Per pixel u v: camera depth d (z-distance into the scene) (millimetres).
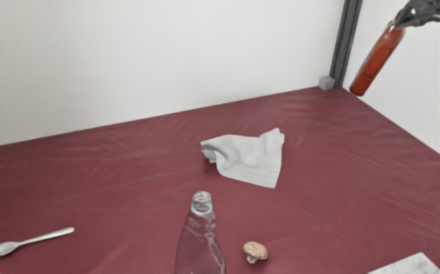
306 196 984
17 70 1028
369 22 1297
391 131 1238
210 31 1189
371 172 1070
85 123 1181
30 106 1090
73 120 1161
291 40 1322
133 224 890
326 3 1302
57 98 1108
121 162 1067
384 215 941
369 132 1229
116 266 798
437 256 847
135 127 1207
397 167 1091
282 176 1043
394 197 993
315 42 1366
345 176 1052
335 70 1428
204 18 1160
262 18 1236
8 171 1022
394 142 1189
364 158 1119
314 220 919
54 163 1055
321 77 1448
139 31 1103
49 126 1141
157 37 1133
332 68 1440
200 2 1130
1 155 1075
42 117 1119
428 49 1121
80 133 1171
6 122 1086
